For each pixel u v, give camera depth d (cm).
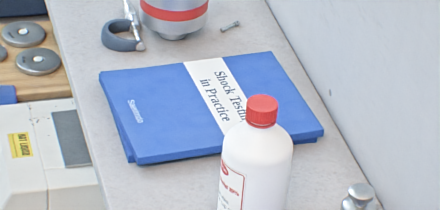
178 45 163.6
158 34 165.6
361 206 130.6
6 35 241.0
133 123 144.9
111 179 139.6
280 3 168.8
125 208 135.6
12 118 181.5
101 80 152.1
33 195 168.8
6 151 175.0
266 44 165.2
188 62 156.4
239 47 164.2
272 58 158.4
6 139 177.3
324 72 154.1
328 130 150.0
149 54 161.4
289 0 164.9
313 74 158.2
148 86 151.4
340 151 146.7
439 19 119.9
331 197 139.4
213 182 140.3
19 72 232.7
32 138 177.9
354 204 130.8
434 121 123.4
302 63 162.1
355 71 143.5
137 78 152.7
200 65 156.0
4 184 170.5
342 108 149.0
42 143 177.1
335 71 150.1
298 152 146.0
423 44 124.2
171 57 161.1
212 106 148.8
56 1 170.9
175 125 145.1
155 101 148.9
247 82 153.5
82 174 171.8
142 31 165.9
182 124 145.4
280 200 128.1
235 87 152.4
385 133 136.4
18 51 238.6
